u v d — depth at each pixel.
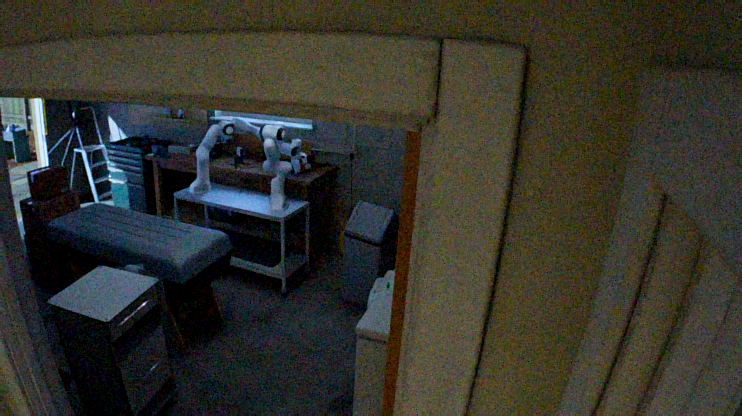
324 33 0.393
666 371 0.263
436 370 0.460
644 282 0.270
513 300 0.426
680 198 0.193
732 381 0.259
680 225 0.246
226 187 4.238
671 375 0.262
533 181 0.387
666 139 0.225
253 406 2.645
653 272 0.260
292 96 0.421
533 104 0.368
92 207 3.435
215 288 3.928
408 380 0.476
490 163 0.380
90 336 1.982
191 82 0.453
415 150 0.523
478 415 0.480
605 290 0.317
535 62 0.357
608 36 0.330
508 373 0.452
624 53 0.330
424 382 0.470
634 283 0.274
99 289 2.146
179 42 0.444
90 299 2.049
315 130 4.536
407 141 0.522
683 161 0.195
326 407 2.698
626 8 0.319
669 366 0.261
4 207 0.837
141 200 4.964
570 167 0.373
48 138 5.081
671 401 0.267
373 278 3.661
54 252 3.220
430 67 0.372
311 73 0.408
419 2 0.373
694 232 0.244
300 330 3.455
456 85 0.369
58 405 1.019
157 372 2.363
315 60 0.403
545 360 0.433
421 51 0.370
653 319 0.268
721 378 0.261
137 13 0.470
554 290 0.409
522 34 0.354
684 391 0.262
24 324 0.902
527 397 0.453
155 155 4.436
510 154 0.372
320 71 0.404
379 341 2.109
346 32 0.388
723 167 0.148
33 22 0.536
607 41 0.332
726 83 0.150
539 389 0.445
